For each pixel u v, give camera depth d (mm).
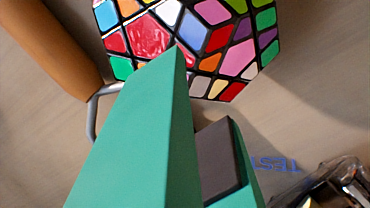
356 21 215
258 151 270
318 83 237
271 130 261
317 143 252
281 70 243
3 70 335
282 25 232
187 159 77
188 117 93
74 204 76
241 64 196
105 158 86
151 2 175
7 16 269
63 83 274
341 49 224
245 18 177
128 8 180
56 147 345
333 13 218
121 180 73
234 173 112
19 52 319
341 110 238
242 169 115
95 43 287
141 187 66
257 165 275
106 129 101
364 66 222
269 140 264
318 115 244
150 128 84
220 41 177
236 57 191
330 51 227
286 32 233
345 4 214
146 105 97
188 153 79
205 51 176
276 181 274
